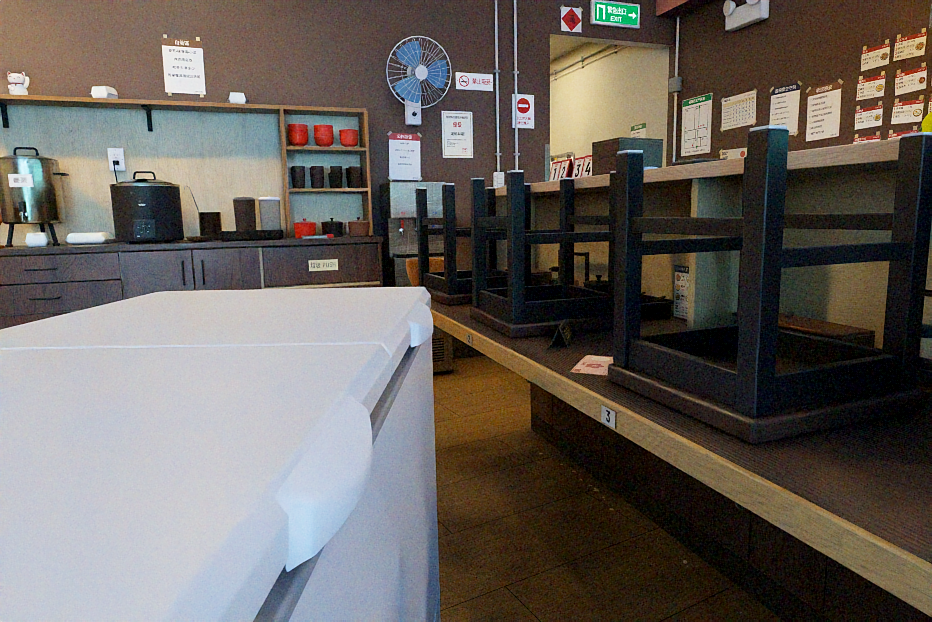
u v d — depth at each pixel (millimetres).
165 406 482
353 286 3397
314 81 3649
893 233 854
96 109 3264
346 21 3668
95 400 502
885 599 1221
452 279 1965
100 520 301
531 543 1846
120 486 339
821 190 1294
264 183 3610
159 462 371
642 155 977
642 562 1735
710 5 4114
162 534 286
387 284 3832
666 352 924
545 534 1896
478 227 1667
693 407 853
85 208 3307
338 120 3711
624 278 999
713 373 833
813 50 3399
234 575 271
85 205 3305
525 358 1237
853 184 1225
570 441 2456
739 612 1512
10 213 2955
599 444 2236
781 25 3588
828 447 749
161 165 3408
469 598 1589
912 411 866
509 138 4136
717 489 725
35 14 3131
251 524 302
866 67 3116
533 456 2503
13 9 3097
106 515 306
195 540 280
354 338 733
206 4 3396
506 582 1654
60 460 377
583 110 5749
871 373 843
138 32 3300
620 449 2105
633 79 4981
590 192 2174
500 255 2578
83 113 3246
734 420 781
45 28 3154
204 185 3498
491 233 1690
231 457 376
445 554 1797
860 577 1270
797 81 3511
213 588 255
